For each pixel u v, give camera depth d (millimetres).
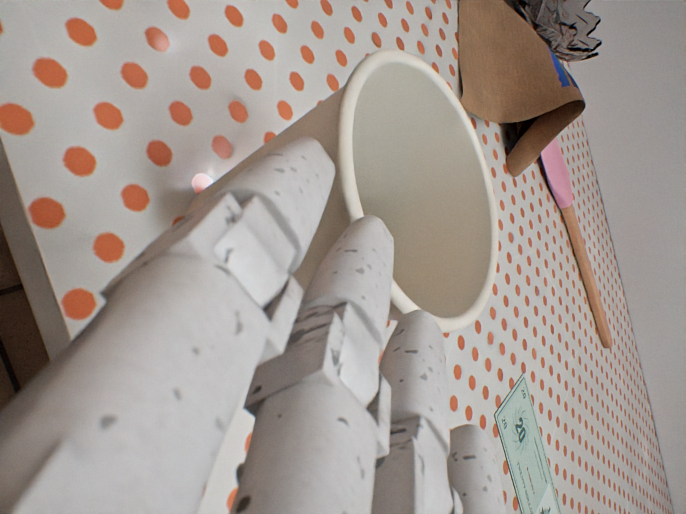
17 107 140
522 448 361
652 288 689
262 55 221
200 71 193
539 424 395
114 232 156
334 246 85
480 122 401
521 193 448
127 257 158
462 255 164
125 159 163
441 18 376
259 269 51
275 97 223
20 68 142
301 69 240
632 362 686
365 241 84
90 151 155
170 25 185
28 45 145
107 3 167
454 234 169
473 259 161
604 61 654
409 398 73
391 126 165
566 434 439
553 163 497
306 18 249
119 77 166
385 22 310
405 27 329
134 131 167
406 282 169
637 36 624
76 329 143
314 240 121
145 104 172
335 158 111
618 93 654
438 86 149
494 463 88
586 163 663
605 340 569
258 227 56
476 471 81
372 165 179
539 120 412
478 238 163
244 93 209
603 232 674
